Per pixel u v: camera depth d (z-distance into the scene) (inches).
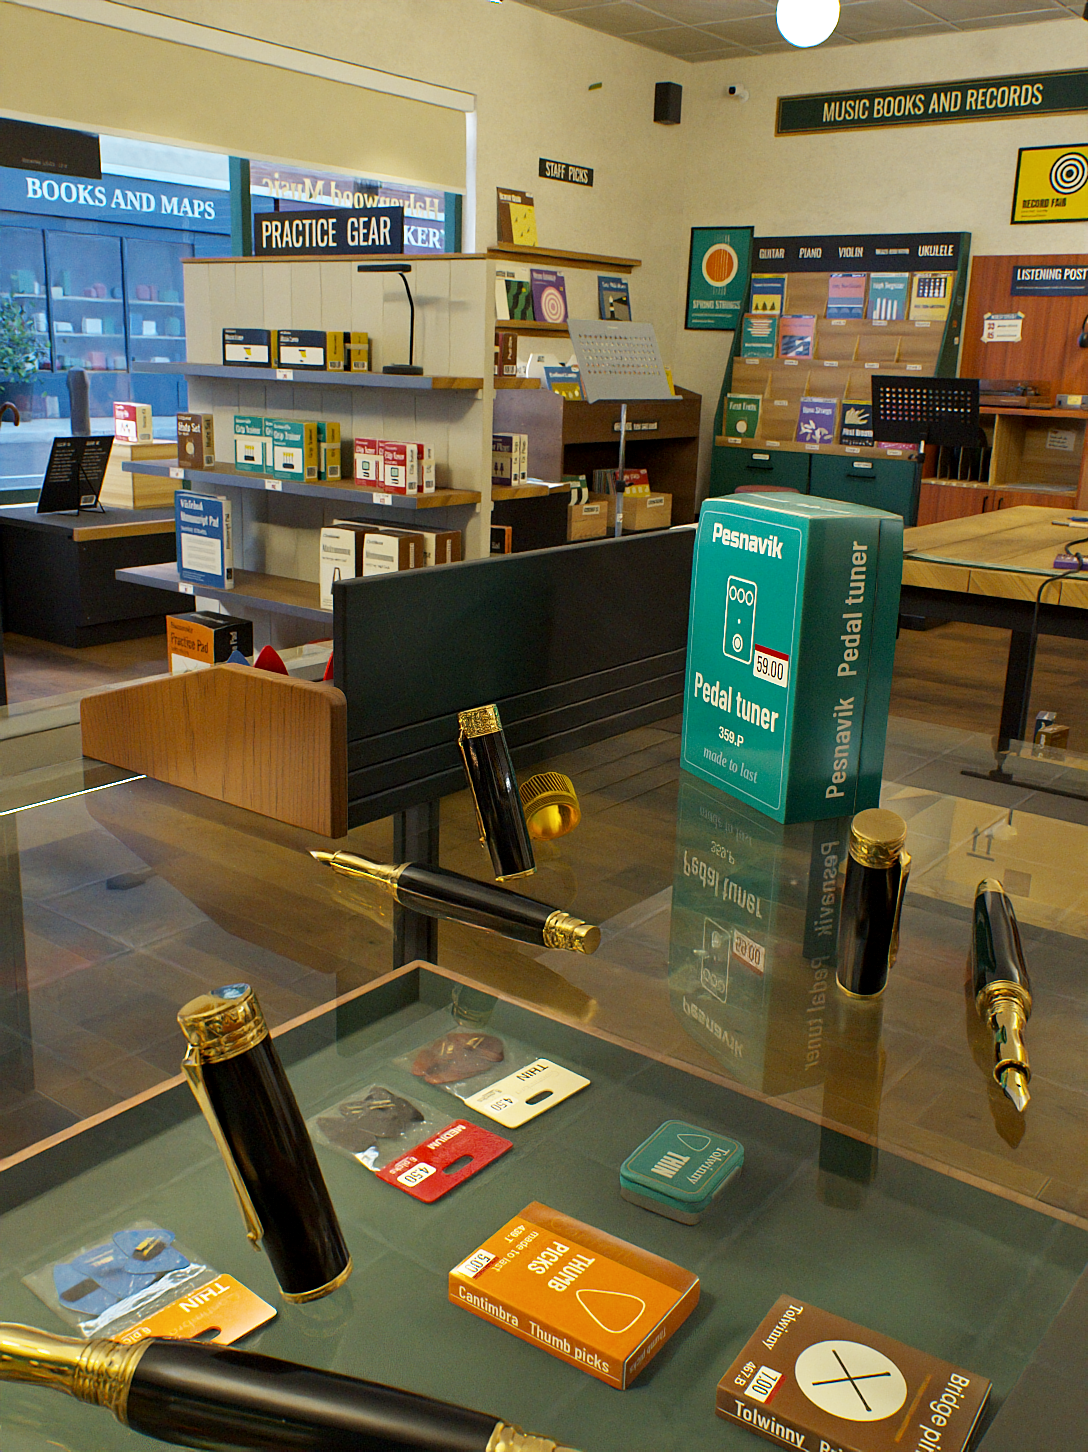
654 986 98.76
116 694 22.99
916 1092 85.68
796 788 21.49
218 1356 9.10
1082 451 278.86
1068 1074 88.51
